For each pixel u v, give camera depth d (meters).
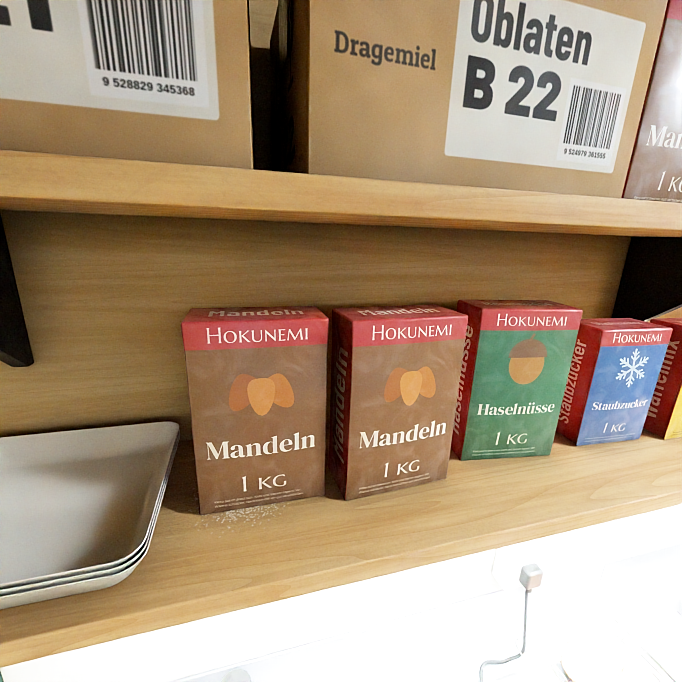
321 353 0.343
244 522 0.353
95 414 0.449
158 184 0.194
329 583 0.310
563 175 0.300
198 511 0.365
